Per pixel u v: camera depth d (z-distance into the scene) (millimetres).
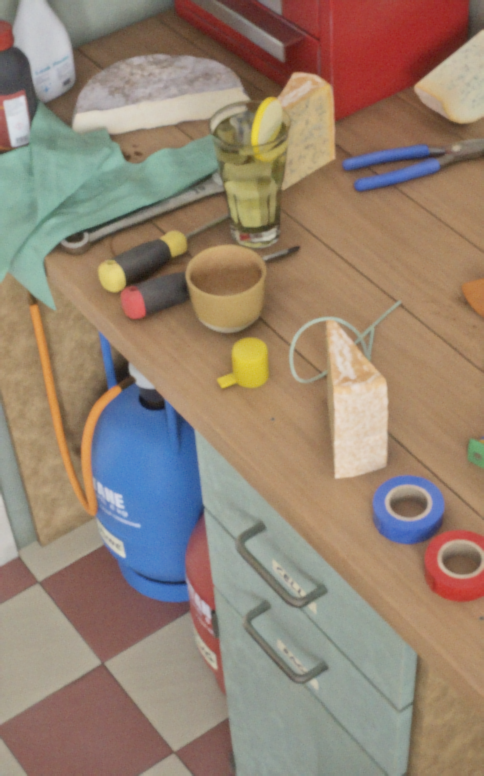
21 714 2083
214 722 2060
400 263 1445
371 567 1170
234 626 1551
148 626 2192
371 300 1407
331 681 1370
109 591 2245
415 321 1382
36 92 1675
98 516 2124
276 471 1251
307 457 1261
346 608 1247
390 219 1497
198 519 2053
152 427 1995
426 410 1295
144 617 2205
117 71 1662
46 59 1654
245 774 1823
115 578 2263
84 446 1960
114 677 2128
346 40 1562
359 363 1192
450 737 1346
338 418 1187
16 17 1629
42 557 2300
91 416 1944
